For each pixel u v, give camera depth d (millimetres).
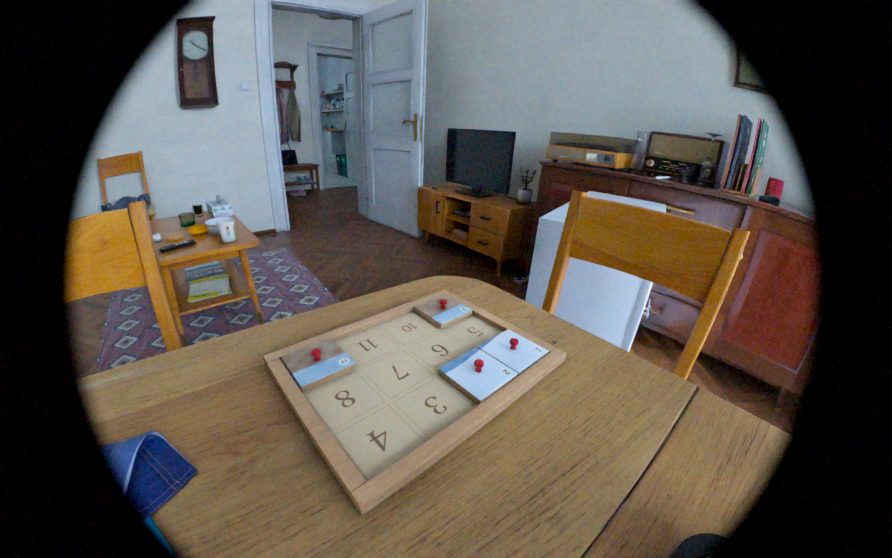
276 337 405
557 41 2030
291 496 225
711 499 224
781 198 1345
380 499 226
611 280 933
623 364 385
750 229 1195
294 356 351
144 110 2204
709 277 585
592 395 336
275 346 388
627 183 1555
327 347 369
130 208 511
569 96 2083
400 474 237
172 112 2351
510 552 199
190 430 267
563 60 2040
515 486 243
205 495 216
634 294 909
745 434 281
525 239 2465
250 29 2468
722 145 1320
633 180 1534
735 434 283
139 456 230
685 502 225
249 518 206
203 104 2377
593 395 336
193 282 1749
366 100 3258
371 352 379
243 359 362
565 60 2030
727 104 1427
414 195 3125
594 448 276
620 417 309
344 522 212
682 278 633
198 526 194
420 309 456
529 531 212
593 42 1858
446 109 2992
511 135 2249
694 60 1478
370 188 3625
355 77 3345
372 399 313
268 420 288
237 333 407
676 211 1412
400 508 224
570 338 432
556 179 1852
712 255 574
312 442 271
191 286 1704
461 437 275
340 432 276
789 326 1138
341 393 318
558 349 388
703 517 211
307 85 4712
